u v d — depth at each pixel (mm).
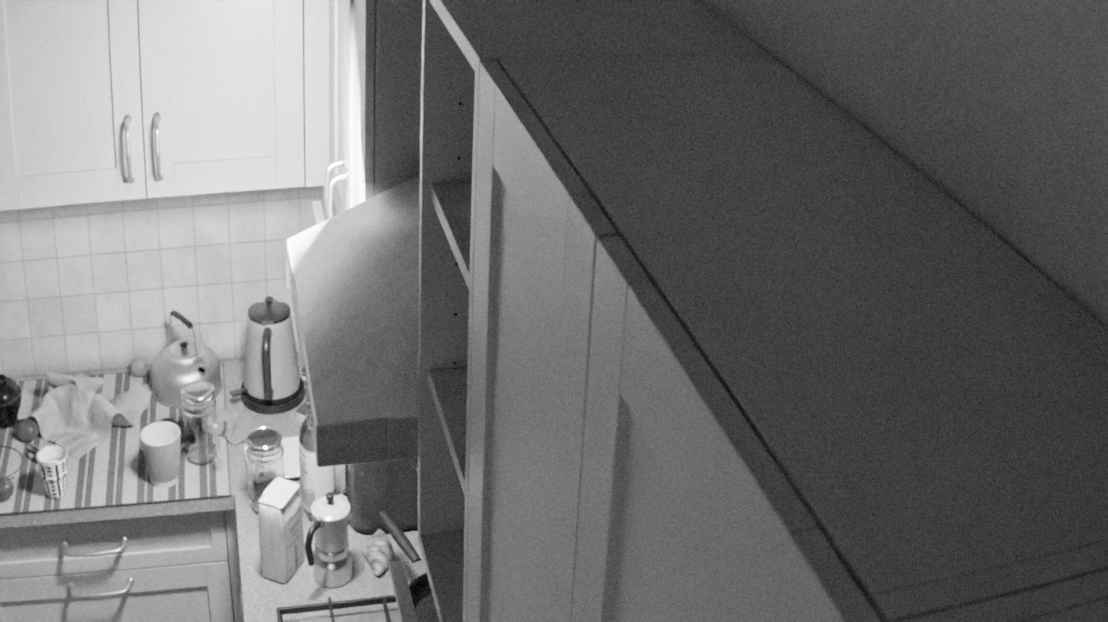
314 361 1850
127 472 2917
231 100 2824
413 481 2768
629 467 856
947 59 991
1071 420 692
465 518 1434
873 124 1122
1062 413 699
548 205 997
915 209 957
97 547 2886
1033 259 893
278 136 2881
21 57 2636
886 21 1083
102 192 2806
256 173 2900
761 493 623
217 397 3240
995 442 668
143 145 2805
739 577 655
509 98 1124
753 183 977
